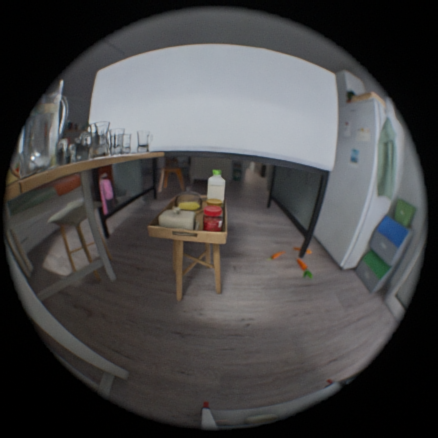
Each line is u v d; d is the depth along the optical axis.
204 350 0.513
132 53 0.996
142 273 0.924
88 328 0.455
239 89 0.693
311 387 0.260
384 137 0.471
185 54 0.581
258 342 0.551
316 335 0.528
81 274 0.598
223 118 0.782
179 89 0.706
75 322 0.446
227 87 0.693
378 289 0.659
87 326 0.463
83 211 0.673
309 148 0.806
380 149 0.533
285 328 0.608
